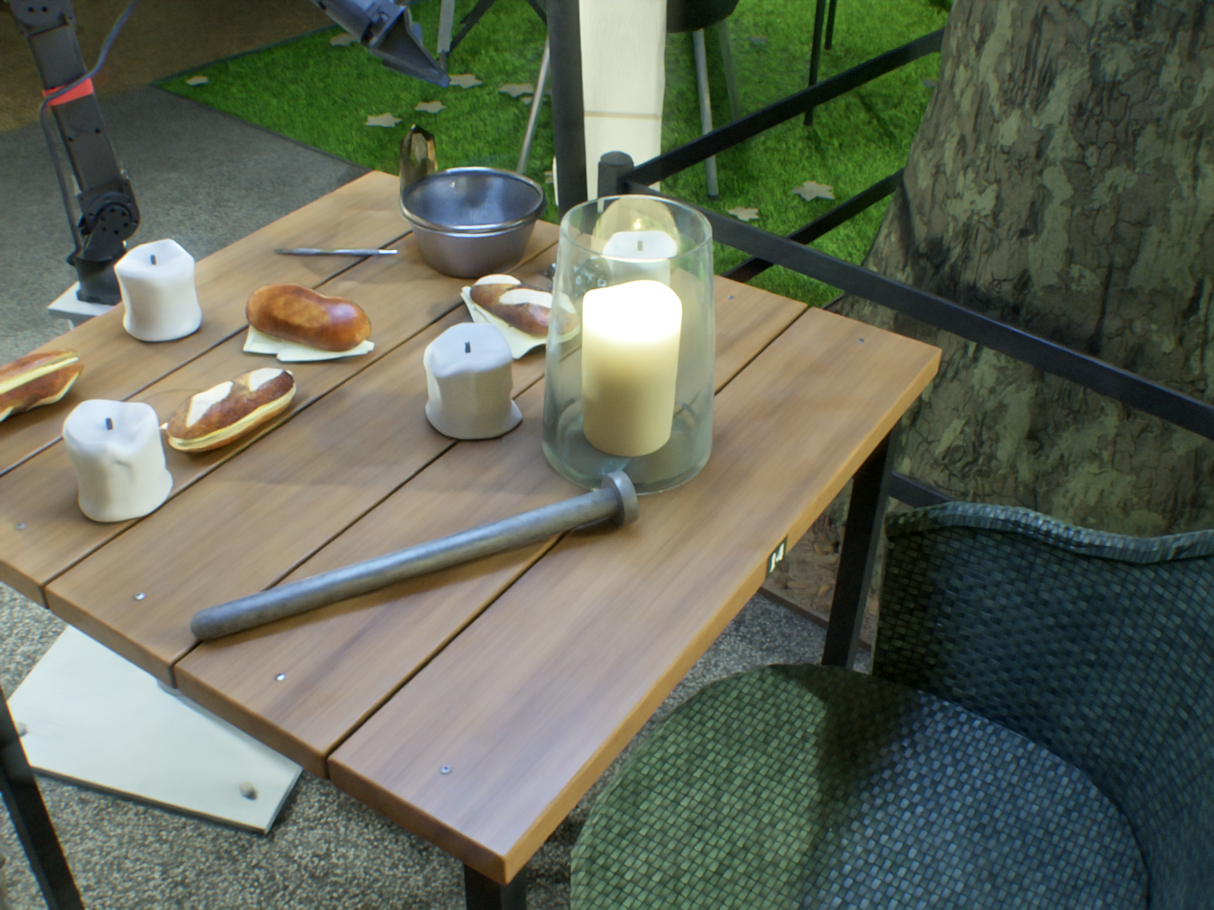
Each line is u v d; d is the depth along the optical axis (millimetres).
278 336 1186
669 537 997
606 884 1099
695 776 1196
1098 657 1190
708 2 2966
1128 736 1174
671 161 2008
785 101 2200
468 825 776
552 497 1032
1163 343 1828
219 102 3697
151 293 1172
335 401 1134
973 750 1227
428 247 1300
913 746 1230
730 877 1107
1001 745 1233
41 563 953
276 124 3560
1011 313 1898
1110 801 1181
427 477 1049
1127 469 1926
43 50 1290
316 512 1010
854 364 1204
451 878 1619
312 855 1639
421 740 829
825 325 1260
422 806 787
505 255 1303
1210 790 1062
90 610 915
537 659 890
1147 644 1149
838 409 1143
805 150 3509
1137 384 1520
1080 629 1196
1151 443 1906
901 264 2119
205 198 3165
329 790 1724
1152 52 1636
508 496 1032
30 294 2772
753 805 1170
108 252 1433
